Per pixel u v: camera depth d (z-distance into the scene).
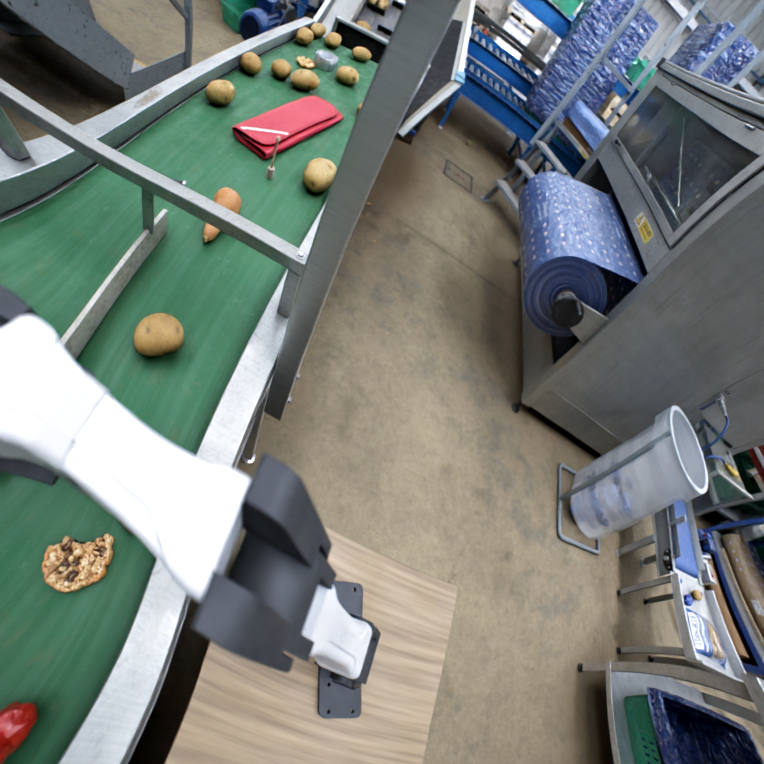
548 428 2.235
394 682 0.529
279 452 1.464
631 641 1.796
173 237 0.695
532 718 1.355
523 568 1.714
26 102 0.470
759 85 8.343
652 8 7.861
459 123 3.886
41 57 1.745
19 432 0.144
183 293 0.655
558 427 2.285
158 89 0.804
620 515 1.649
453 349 2.148
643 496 1.520
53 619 0.361
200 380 0.605
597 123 2.489
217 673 0.426
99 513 0.433
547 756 1.297
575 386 1.886
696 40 2.498
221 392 0.614
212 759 0.375
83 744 0.306
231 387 0.575
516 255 2.990
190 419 0.569
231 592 0.153
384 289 2.114
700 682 1.094
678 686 1.526
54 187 0.598
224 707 0.408
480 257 2.710
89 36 1.487
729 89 1.195
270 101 1.067
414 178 2.814
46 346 0.164
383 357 1.901
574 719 1.428
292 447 1.497
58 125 0.477
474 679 1.356
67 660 0.352
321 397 1.654
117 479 0.155
